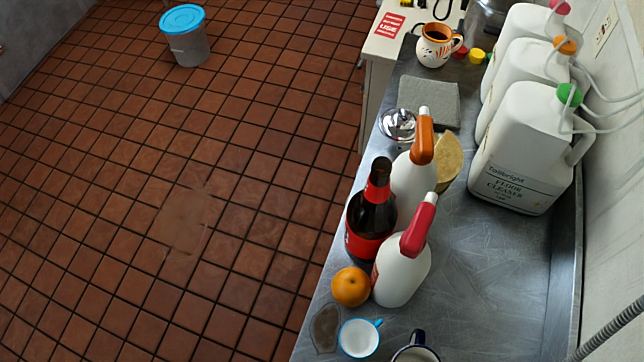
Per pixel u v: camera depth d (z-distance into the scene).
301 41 2.423
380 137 0.904
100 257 1.709
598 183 0.672
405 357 0.653
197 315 1.578
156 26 2.573
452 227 0.787
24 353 1.464
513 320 0.684
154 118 2.128
